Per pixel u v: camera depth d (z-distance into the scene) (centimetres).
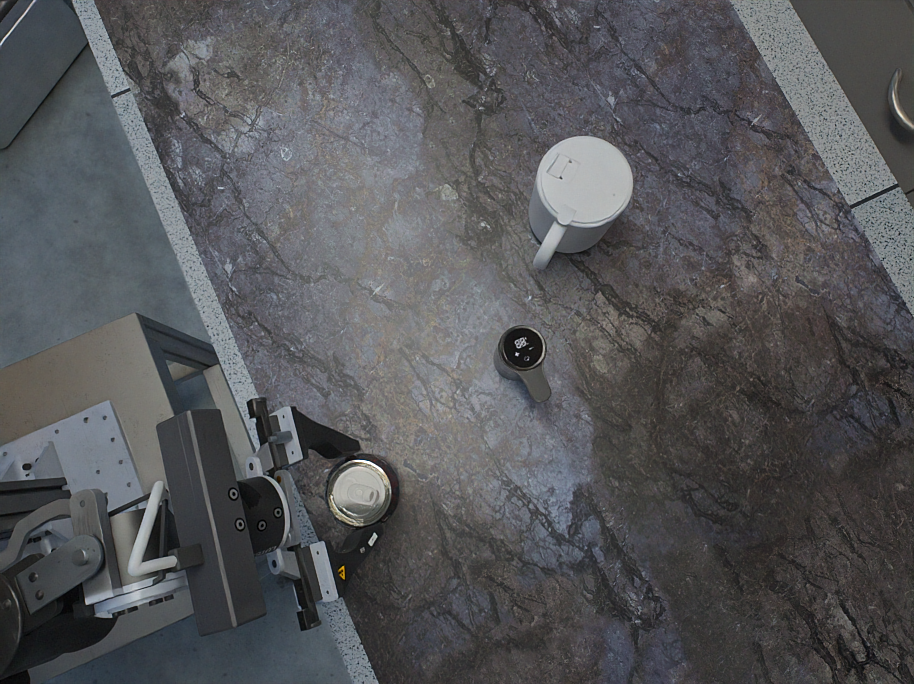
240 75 72.3
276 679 137.9
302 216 69.8
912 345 67.8
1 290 150.6
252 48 72.8
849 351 67.7
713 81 72.3
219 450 39.7
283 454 51.7
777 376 67.3
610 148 59.4
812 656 63.1
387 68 72.5
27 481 88.0
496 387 67.1
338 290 68.6
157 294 150.5
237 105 71.8
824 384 67.2
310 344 67.7
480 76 72.3
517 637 63.4
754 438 66.3
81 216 153.3
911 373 67.4
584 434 66.4
